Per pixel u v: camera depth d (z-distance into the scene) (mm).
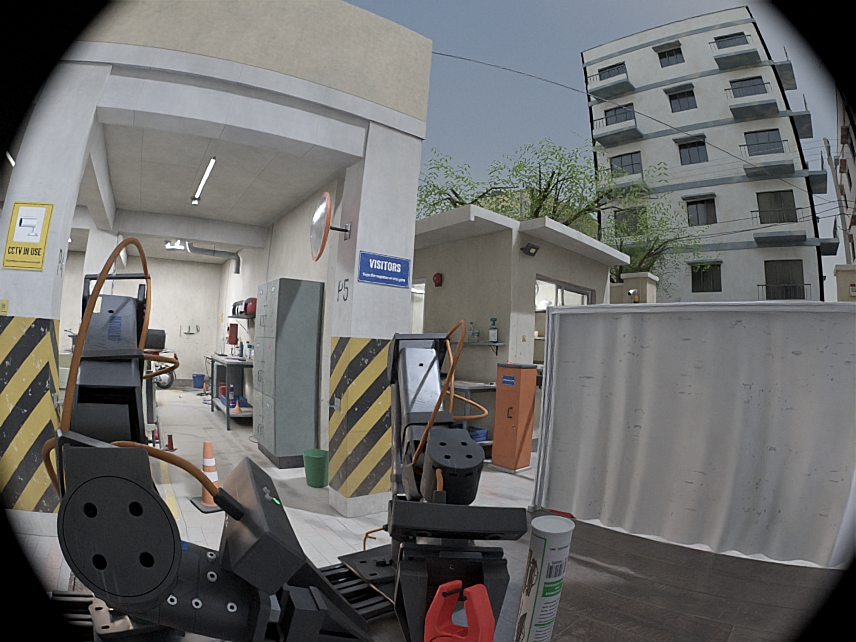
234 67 1945
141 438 209
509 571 722
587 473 984
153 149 2667
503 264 4455
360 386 2629
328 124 2435
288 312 3494
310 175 3628
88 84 1352
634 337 918
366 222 2634
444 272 5202
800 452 583
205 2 1710
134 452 144
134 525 125
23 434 1252
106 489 125
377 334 2707
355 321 2602
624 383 927
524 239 4496
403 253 2826
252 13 1944
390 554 685
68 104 1295
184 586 168
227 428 4577
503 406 3961
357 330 2612
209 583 179
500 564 357
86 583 93
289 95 2219
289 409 3503
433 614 299
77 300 6106
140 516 129
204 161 3085
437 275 5190
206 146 2799
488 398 4525
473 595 290
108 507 121
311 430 3637
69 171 1392
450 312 5078
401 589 339
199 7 1693
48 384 1386
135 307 345
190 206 4292
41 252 1334
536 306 6578
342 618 204
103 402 247
